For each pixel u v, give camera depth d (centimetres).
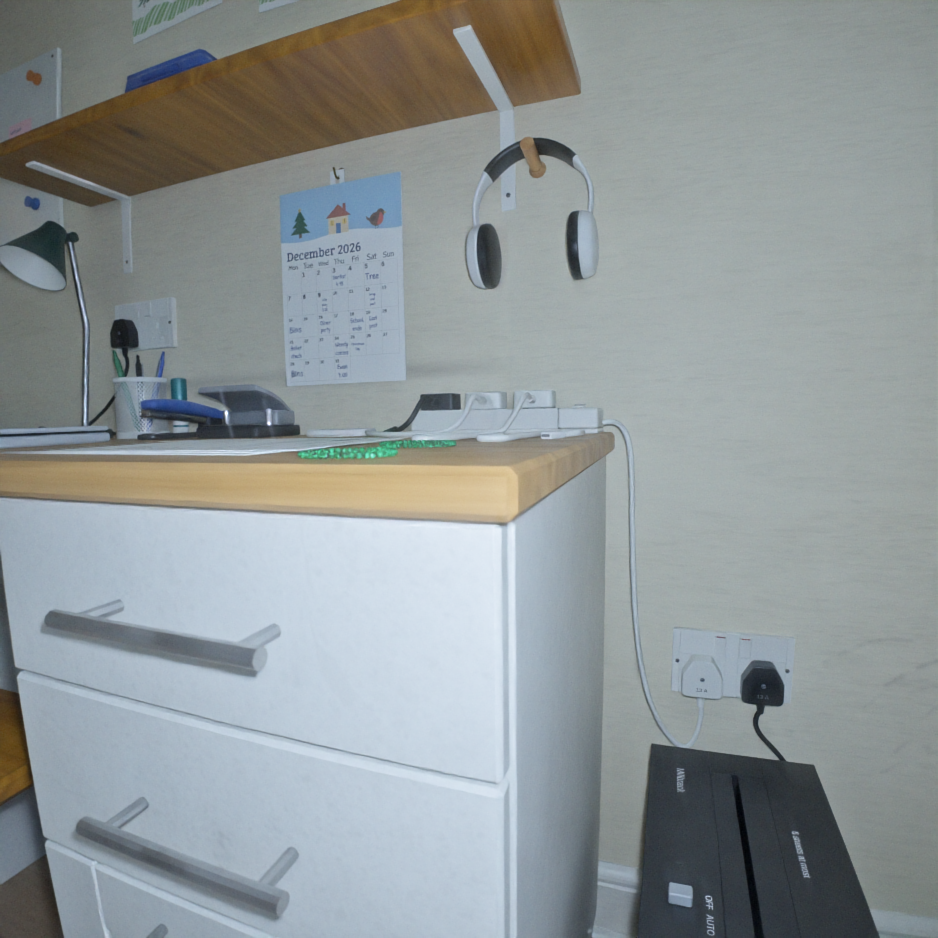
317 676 30.8
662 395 70.4
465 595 27.3
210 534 32.5
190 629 33.8
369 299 81.4
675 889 45.4
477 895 28.8
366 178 79.7
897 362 61.2
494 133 74.2
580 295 72.6
